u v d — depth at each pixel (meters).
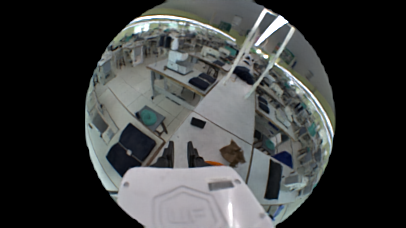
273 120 1.262
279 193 0.551
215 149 0.671
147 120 0.852
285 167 0.781
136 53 1.743
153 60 2.555
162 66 1.119
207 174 0.061
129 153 0.387
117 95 1.303
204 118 0.811
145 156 0.445
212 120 0.829
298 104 1.156
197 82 1.024
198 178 0.056
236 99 1.188
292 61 6.240
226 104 1.042
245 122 0.973
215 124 0.822
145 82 1.800
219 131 0.783
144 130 0.557
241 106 1.131
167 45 0.776
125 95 1.394
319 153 1.163
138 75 1.863
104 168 0.242
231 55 3.461
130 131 0.454
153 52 3.043
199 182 0.052
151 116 0.888
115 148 0.348
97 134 0.322
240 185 0.053
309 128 2.100
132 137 0.441
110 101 0.528
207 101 0.959
